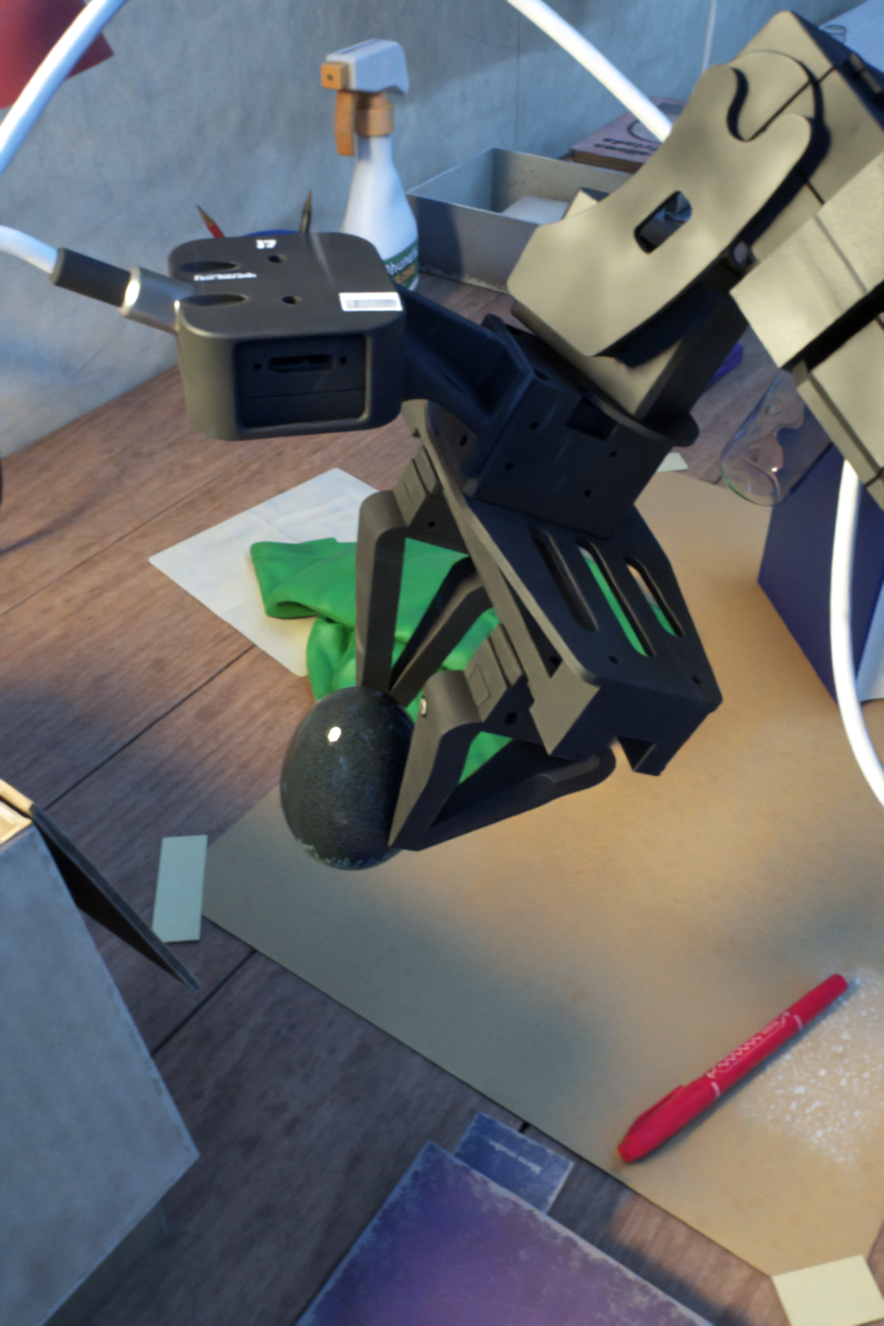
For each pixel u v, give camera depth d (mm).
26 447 930
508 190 1246
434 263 1160
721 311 277
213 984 564
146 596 787
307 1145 504
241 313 248
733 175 251
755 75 247
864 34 1625
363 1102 518
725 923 587
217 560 815
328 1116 514
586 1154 499
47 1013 326
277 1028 546
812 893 600
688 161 256
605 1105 516
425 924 587
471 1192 450
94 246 919
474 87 1238
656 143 1228
